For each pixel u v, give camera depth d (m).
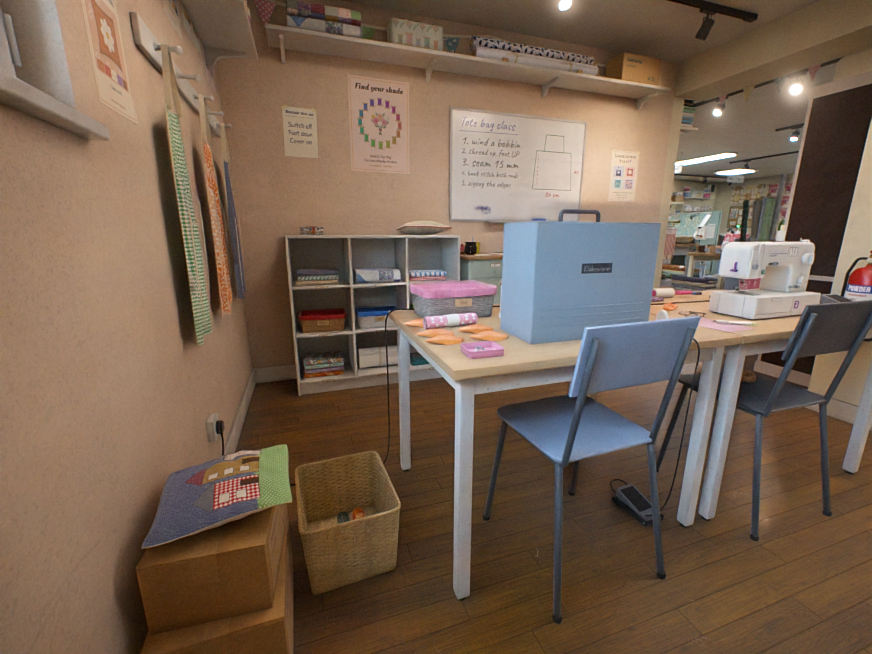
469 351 1.021
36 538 0.583
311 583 1.162
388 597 1.170
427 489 1.662
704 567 1.277
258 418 2.291
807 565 1.286
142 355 0.999
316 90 2.555
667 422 2.253
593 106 3.231
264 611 0.872
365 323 2.695
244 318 2.641
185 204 1.250
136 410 0.941
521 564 1.288
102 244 0.843
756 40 2.829
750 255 1.469
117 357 0.869
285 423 2.232
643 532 1.426
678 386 2.781
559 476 1.077
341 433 2.122
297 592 1.186
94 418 0.760
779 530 1.437
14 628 0.530
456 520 1.103
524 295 1.174
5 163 0.580
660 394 2.643
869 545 1.369
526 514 1.516
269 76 2.454
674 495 1.627
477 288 1.479
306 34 2.266
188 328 1.398
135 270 0.997
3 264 0.561
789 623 1.095
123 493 0.849
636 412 2.378
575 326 1.197
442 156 2.916
